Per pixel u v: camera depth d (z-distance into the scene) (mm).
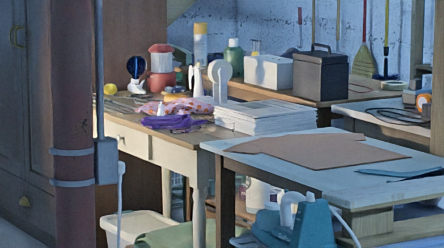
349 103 4958
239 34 9935
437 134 4328
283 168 4091
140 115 5150
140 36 5820
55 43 2695
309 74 5035
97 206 5856
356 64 8518
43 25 5740
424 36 7988
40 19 5764
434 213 3139
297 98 5077
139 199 5964
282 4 9364
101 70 2768
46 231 5959
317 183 3886
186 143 4608
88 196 2766
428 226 2960
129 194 5932
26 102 6016
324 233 2790
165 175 5876
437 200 3184
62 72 2699
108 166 2795
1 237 6190
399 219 3083
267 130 4748
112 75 5781
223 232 4533
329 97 5009
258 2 9649
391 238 2865
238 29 9942
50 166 5836
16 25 6010
